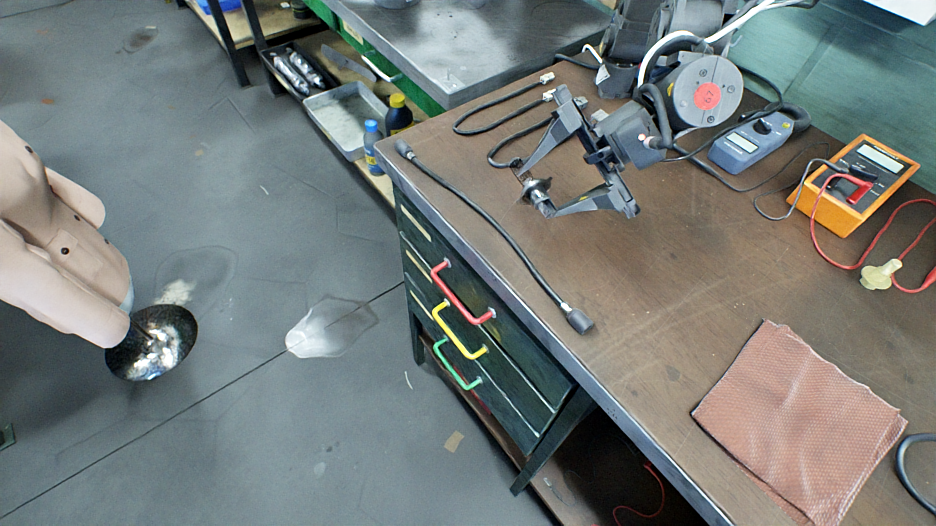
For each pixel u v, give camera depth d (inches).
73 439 48.80
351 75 75.87
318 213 68.51
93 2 100.88
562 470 41.77
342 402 52.32
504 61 34.39
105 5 100.37
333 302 59.82
